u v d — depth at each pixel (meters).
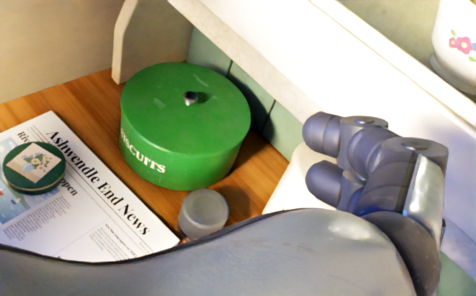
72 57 0.715
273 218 0.068
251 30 0.292
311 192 0.169
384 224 0.078
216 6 0.306
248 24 0.291
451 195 0.235
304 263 0.061
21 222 0.522
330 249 0.064
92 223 0.544
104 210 0.559
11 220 0.521
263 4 0.275
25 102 0.644
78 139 0.618
